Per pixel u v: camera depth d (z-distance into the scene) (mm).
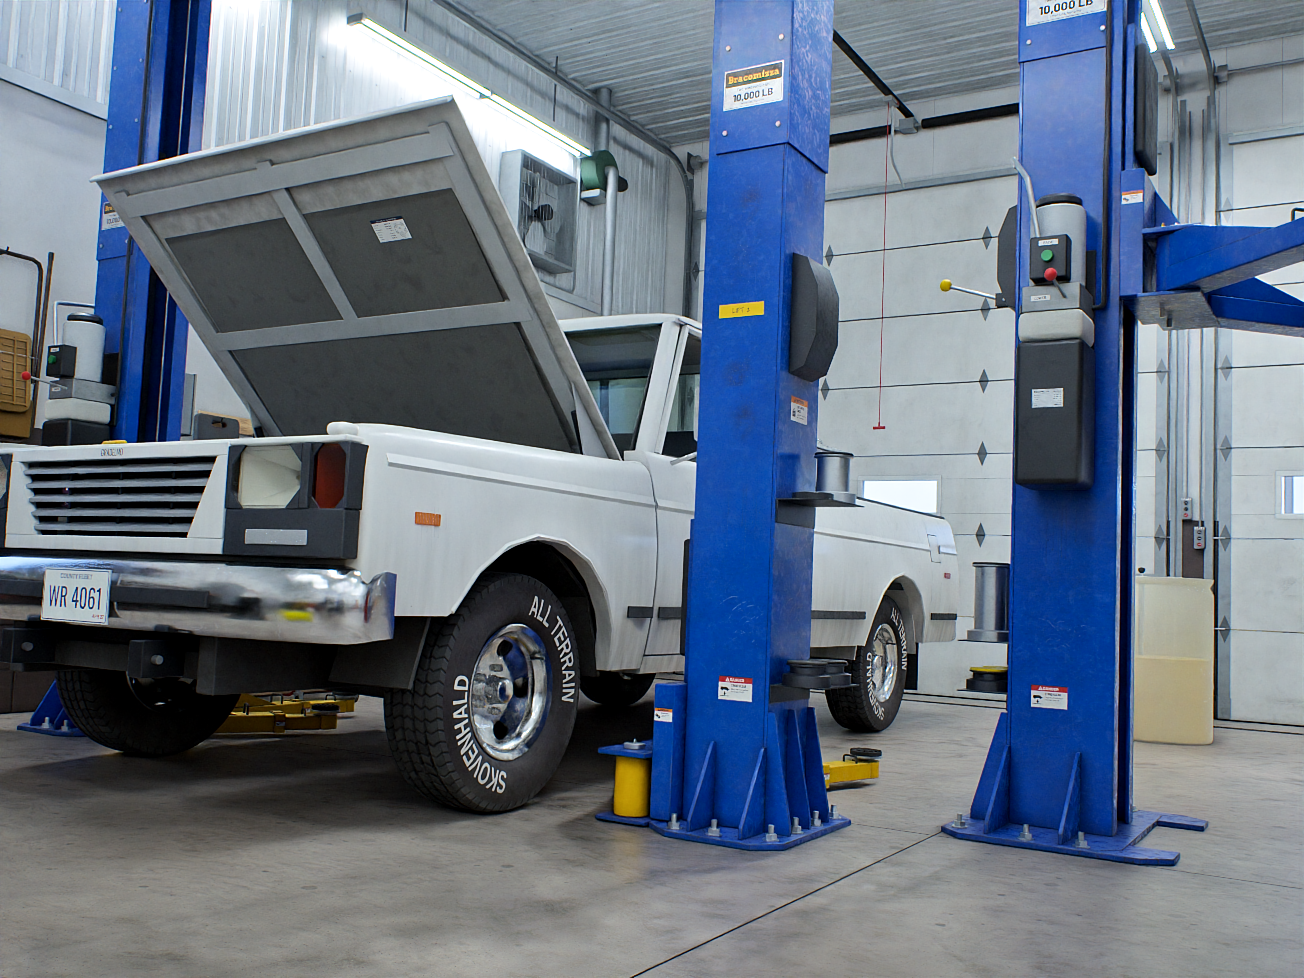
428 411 4522
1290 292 8067
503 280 3940
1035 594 3799
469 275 3993
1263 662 7955
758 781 3427
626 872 2979
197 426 6412
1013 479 3867
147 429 5504
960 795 4410
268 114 6930
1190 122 8516
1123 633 3962
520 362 4156
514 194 8638
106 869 2786
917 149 9587
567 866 3016
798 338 3603
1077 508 3756
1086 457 3608
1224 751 6220
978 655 8928
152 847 3027
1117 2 3831
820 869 3105
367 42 7609
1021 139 3952
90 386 5075
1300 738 7074
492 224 3803
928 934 2539
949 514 9135
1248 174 8266
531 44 8921
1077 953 2446
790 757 3582
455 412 4462
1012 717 3802
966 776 4906
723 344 3665
